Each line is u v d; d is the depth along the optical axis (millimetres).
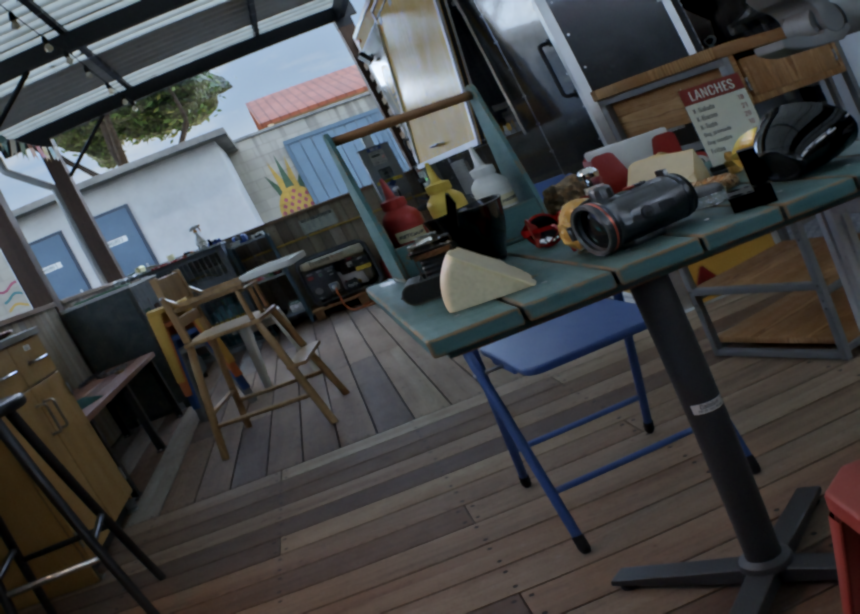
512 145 4289
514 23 3323
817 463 1684
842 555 785
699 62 2031
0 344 2695
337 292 6809
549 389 2907
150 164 11532
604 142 3129
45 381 2970
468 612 1629
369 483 2615
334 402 3886
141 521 3057
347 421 3464
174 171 11612
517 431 1740
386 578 1909
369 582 1918
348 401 3807
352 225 7488
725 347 2571
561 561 1701
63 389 3112
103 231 11538
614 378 2764
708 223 922
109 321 5036
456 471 2449
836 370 2117
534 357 1657
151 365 4897
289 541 2353
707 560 1420
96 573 2544
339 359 4924
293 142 14143
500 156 1435
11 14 3526
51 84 6082
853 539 837
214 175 11703
